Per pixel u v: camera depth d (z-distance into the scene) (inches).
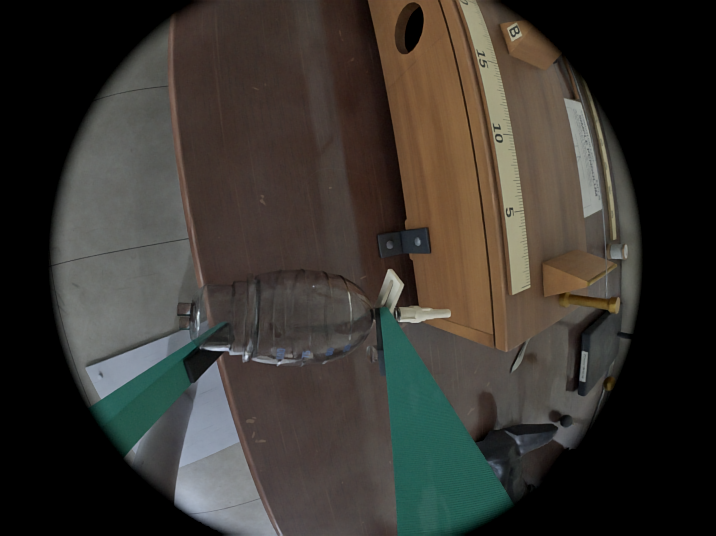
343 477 9.29
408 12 7.42
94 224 31.84
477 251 6.85
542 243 6.94
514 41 6.10
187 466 36.73
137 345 34.36
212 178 7.42
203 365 3.67
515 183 6.23
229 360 7.71
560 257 7.21
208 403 37.80
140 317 34.54
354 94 9.08
